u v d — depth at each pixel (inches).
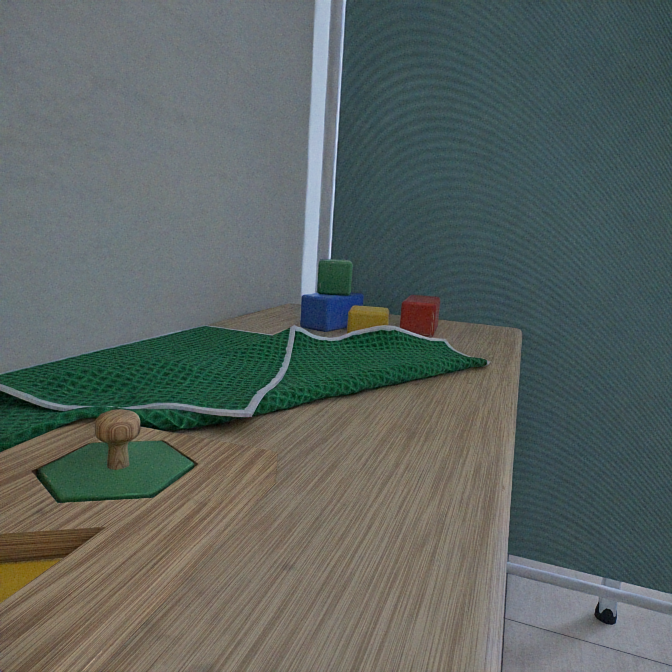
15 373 15.44
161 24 21.01
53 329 17.84
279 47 30.17
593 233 31.37
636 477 32.73
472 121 32.51
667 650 41.25
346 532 8.56
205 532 7.57
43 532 7.04
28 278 16.73
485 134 32.39
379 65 33.74
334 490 9.90
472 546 8.41
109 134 19.14
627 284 31.23
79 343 18.96
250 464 9.28
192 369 15.54
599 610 43.85
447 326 28.48
